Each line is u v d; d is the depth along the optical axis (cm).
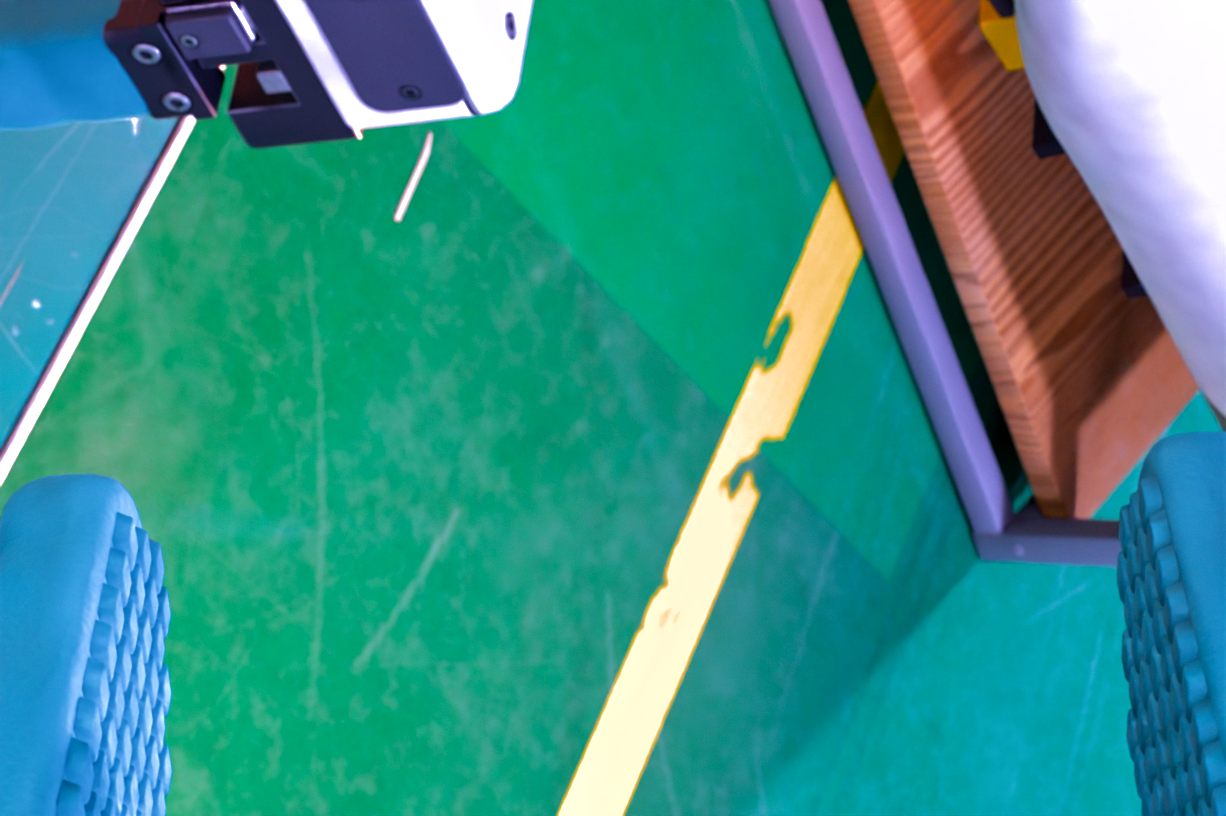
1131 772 242.2
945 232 216.6
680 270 205.5
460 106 53.4
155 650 19.9
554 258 197.2
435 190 190.0
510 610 194.5
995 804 229.9
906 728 222.5
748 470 210.4
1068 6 52.8
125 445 173.4
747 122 210.2
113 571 18.8
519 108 195.0
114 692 18.4
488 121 193.1
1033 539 223.9
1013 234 220.0
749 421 210.3
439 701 190.3
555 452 197.3
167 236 175.4
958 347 226.6
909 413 222.6
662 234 204.3
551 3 197.0
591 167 199.6
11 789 17.0
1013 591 231.4
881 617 220.5
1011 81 219.7
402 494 188.1
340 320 184.6
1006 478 230.8
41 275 69.4
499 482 193.9
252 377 179.8
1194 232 57.4
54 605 18.3
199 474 177.1
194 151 176.8
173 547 175.8
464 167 191.7
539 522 196.3
